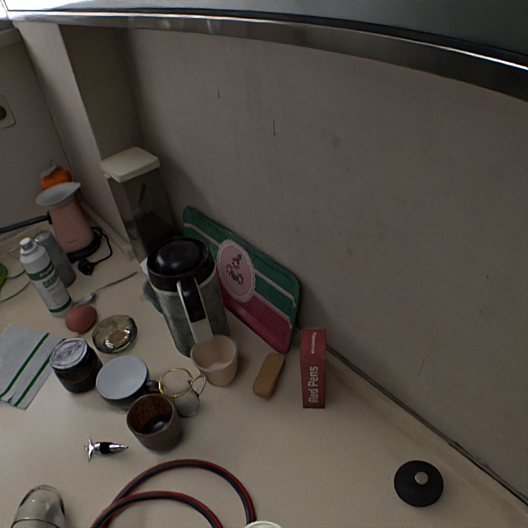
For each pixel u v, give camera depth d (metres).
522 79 0.086
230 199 0.792
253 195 0.723
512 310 0.444
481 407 0.571
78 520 0.634
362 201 0.533
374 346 0.698
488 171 0.376
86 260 1.051
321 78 0.461
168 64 0.684
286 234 0.713
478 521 0.612
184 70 0.659
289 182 0.626
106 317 0.952
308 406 0.765
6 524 0.623
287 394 0.793
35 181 1.136
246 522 0.622
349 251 0.611
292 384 0.808
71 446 0.728
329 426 0.744
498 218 0.397
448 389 0.608
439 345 0.572
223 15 0.148
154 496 0.650
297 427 0.745
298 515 0.639
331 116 0.487
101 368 0.773
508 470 0.594
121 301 0.986
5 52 0.890
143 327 0.925
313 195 0.601
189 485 0.677
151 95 0.797
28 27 0.809
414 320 0.585
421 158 0.427
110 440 0.736
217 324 0.818
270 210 0.709
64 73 0.782
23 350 0.888
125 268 1.072
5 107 0.953
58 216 1.017
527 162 0.340
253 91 0.564
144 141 0.945
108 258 1.107
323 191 0.580
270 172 0.647
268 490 0.669
